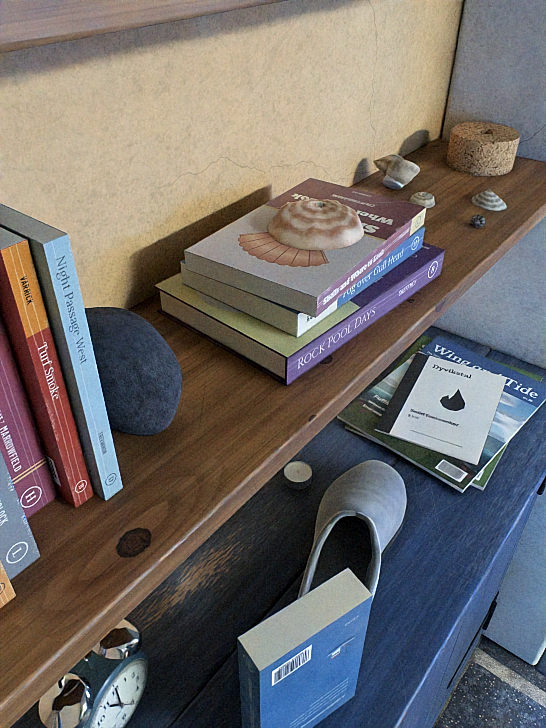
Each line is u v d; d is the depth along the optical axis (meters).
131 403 0.393
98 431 0.356
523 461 0.862
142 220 0.540
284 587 0.706
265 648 0.467
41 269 0.291
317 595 0.502
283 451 0.428
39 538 0.365
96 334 0.394
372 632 0.663
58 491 0.389
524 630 1.384
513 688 1.393
